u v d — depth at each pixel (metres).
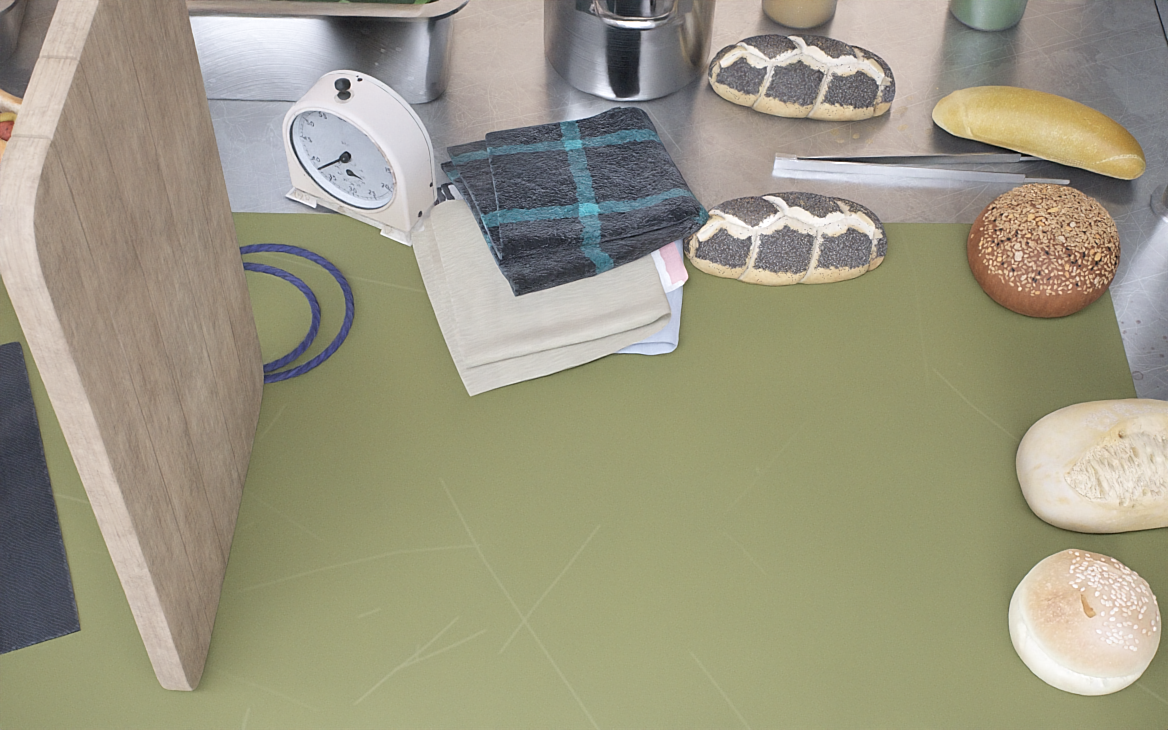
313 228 1.093
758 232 1.057
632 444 0.993
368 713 0.882
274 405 1.004
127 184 0.701
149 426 0.755
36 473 0.969
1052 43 1.227
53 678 0.891
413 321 1.047
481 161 1.122
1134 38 1.232
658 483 0.976
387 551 0.943
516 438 0.993
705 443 0.995
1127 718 0.893
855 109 1.161
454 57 1.204
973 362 1.038
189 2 1.082
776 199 1.074
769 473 0.982
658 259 1.063
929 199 1.128
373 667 0.899
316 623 0.914
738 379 1.025
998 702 0.896
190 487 0.837
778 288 1.071
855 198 1.127
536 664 0.902
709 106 1.179
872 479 0.982
